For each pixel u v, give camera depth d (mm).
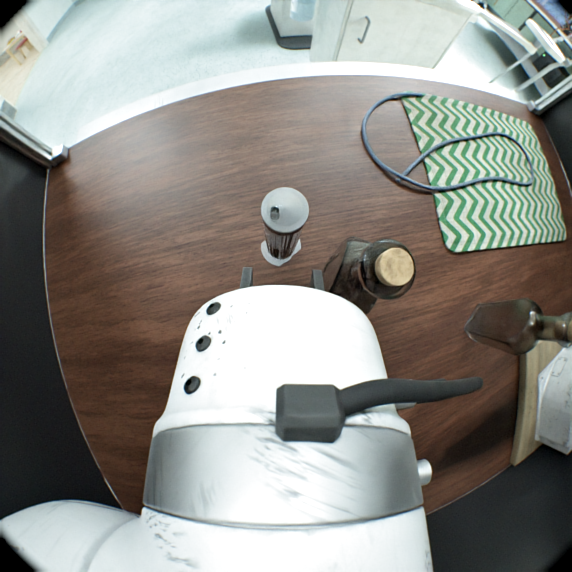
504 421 269
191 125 263
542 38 347
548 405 235
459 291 272
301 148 269
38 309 221
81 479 190
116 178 255
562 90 203
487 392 269
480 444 265
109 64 1089
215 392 65
